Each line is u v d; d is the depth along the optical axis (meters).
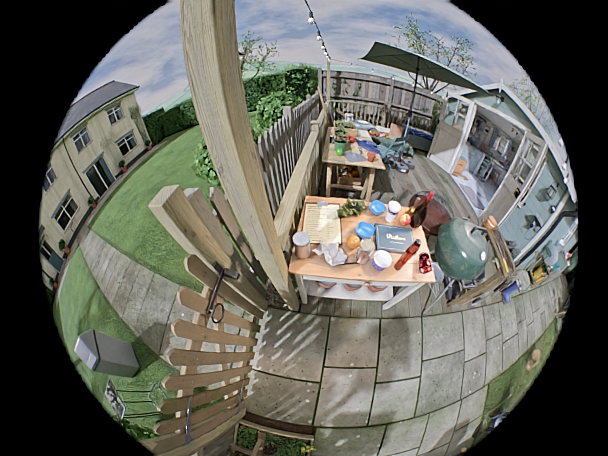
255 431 0.566
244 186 0.330
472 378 0.588
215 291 0.596
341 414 0.720
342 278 0.763
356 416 0.690
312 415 0.728
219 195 0.682
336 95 3.412
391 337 1.113
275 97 2.942
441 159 2.843
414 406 0.637
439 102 2.674
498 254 0.646
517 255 0.903
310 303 1.364
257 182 0.371
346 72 2.838
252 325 1.021
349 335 1.169
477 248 0.640
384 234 0.887
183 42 0.074
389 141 2.911
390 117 3.615
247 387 0.874
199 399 0.346
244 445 0.434
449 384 0.665
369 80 2.861
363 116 3.810
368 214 1.003
